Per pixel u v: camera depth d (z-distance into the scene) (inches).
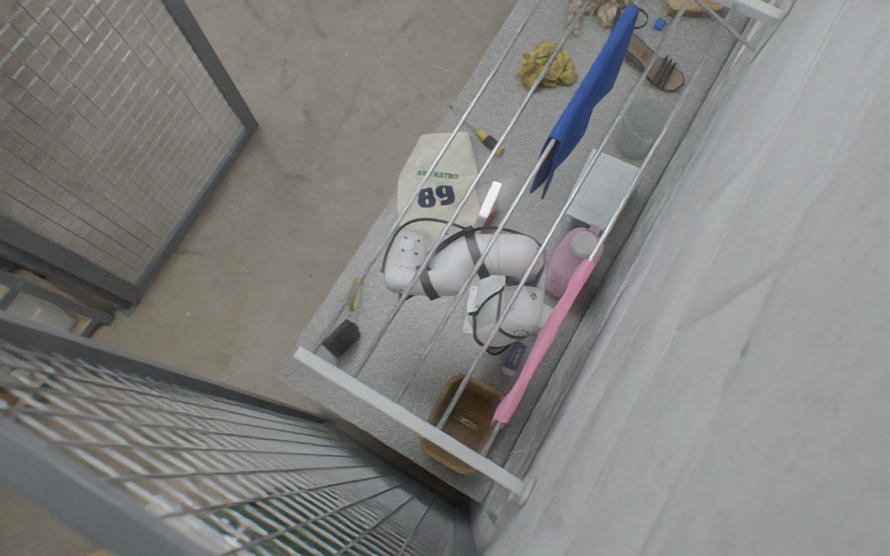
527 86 75.35
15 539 97.65
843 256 12.31
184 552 15.81
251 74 117.90
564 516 23.67
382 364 67.83
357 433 100.93
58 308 100.40
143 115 115.88
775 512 9.56
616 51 47.28
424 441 62.66
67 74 118.11
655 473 16.13
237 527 33.38
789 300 13.74
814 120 20.40
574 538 20.76
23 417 20.53
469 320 67.58
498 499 50.26
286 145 114.16
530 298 50.33
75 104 116.53
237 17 121.03
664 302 27.90
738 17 78.38
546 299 69.51
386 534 37.93
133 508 16.38
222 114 115.83
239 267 108.30
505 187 73.02
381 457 95.19
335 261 108.42
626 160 73.72
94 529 15.98
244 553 27.07
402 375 67.50
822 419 9.71
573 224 71.76
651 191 72.68
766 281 16.01
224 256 108.84
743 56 56.73
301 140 114.39
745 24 78.12
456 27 120.11
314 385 67.33
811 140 19.40
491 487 64.82
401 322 69.00
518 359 63.48
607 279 65.11
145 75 117.98
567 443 32.87
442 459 62.12
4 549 97.33
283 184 112.21
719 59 76.94
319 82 117.39
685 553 11.82
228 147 114.13
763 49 46.77
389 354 68.10
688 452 14.43
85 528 15.99
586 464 25.13
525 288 50.49
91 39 119.98
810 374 10.89
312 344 68.48
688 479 13.66
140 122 115.52
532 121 75.16
